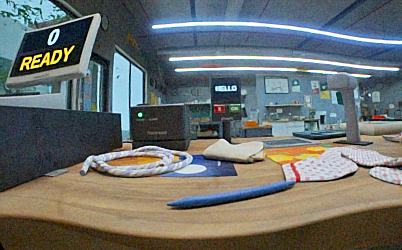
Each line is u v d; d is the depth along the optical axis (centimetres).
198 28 597.7
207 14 504.8
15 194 15.3
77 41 42.0
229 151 34.6
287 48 591.4
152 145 46.2
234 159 33.0
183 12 487.7
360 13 369.0
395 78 783.2
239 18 527.5
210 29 607.8
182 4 444.7
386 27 461.3
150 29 578.5
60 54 41.2
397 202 11.8
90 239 11.7
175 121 46.3
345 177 18.9
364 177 17.6
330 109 594.6
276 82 595.4
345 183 17.1
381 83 867.2
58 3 192.8
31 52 42.1
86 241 11.7
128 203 16.8
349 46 643.9
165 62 971.6
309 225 11.6
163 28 581.1
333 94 594.8
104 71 354.6
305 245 11.6
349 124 40.6
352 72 1010.6
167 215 14.8
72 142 30.5
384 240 11.6
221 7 465.7
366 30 489.9
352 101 39.9
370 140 41.5
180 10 475.4
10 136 17.0
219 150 35.7
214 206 16.5
